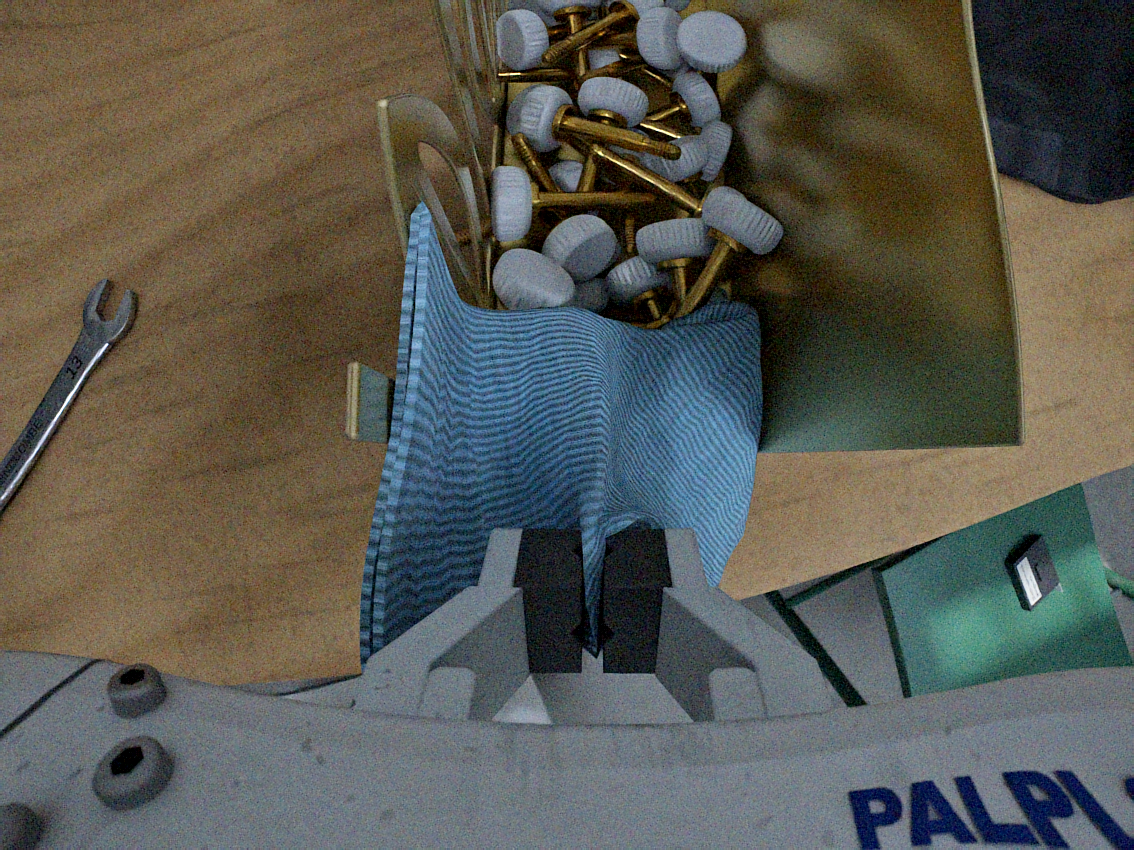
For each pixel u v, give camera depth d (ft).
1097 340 0.749
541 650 0.296
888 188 0.335
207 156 0.717
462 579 0.357
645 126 0.673
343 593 0.705
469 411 0.395
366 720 0.172
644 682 3.314
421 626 0.248
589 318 0.448
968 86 0.238
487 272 0.653
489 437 0.401
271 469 0.707
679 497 0.555
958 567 1.931
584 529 0.309
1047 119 0.691
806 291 0.487
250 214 0.716
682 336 0.522
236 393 0.708
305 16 0.728
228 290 0.712
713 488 0.584
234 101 0.720
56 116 0.711
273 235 0.716
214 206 0.715
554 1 0.589
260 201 0.717
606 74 0.627
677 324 0.550
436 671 0.222
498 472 0.392
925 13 0.263
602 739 0.168
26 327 0.700
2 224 0.703
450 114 0.728
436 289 0.302
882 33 0.308
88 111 0.713
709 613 0.255
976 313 0.258
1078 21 0.737
